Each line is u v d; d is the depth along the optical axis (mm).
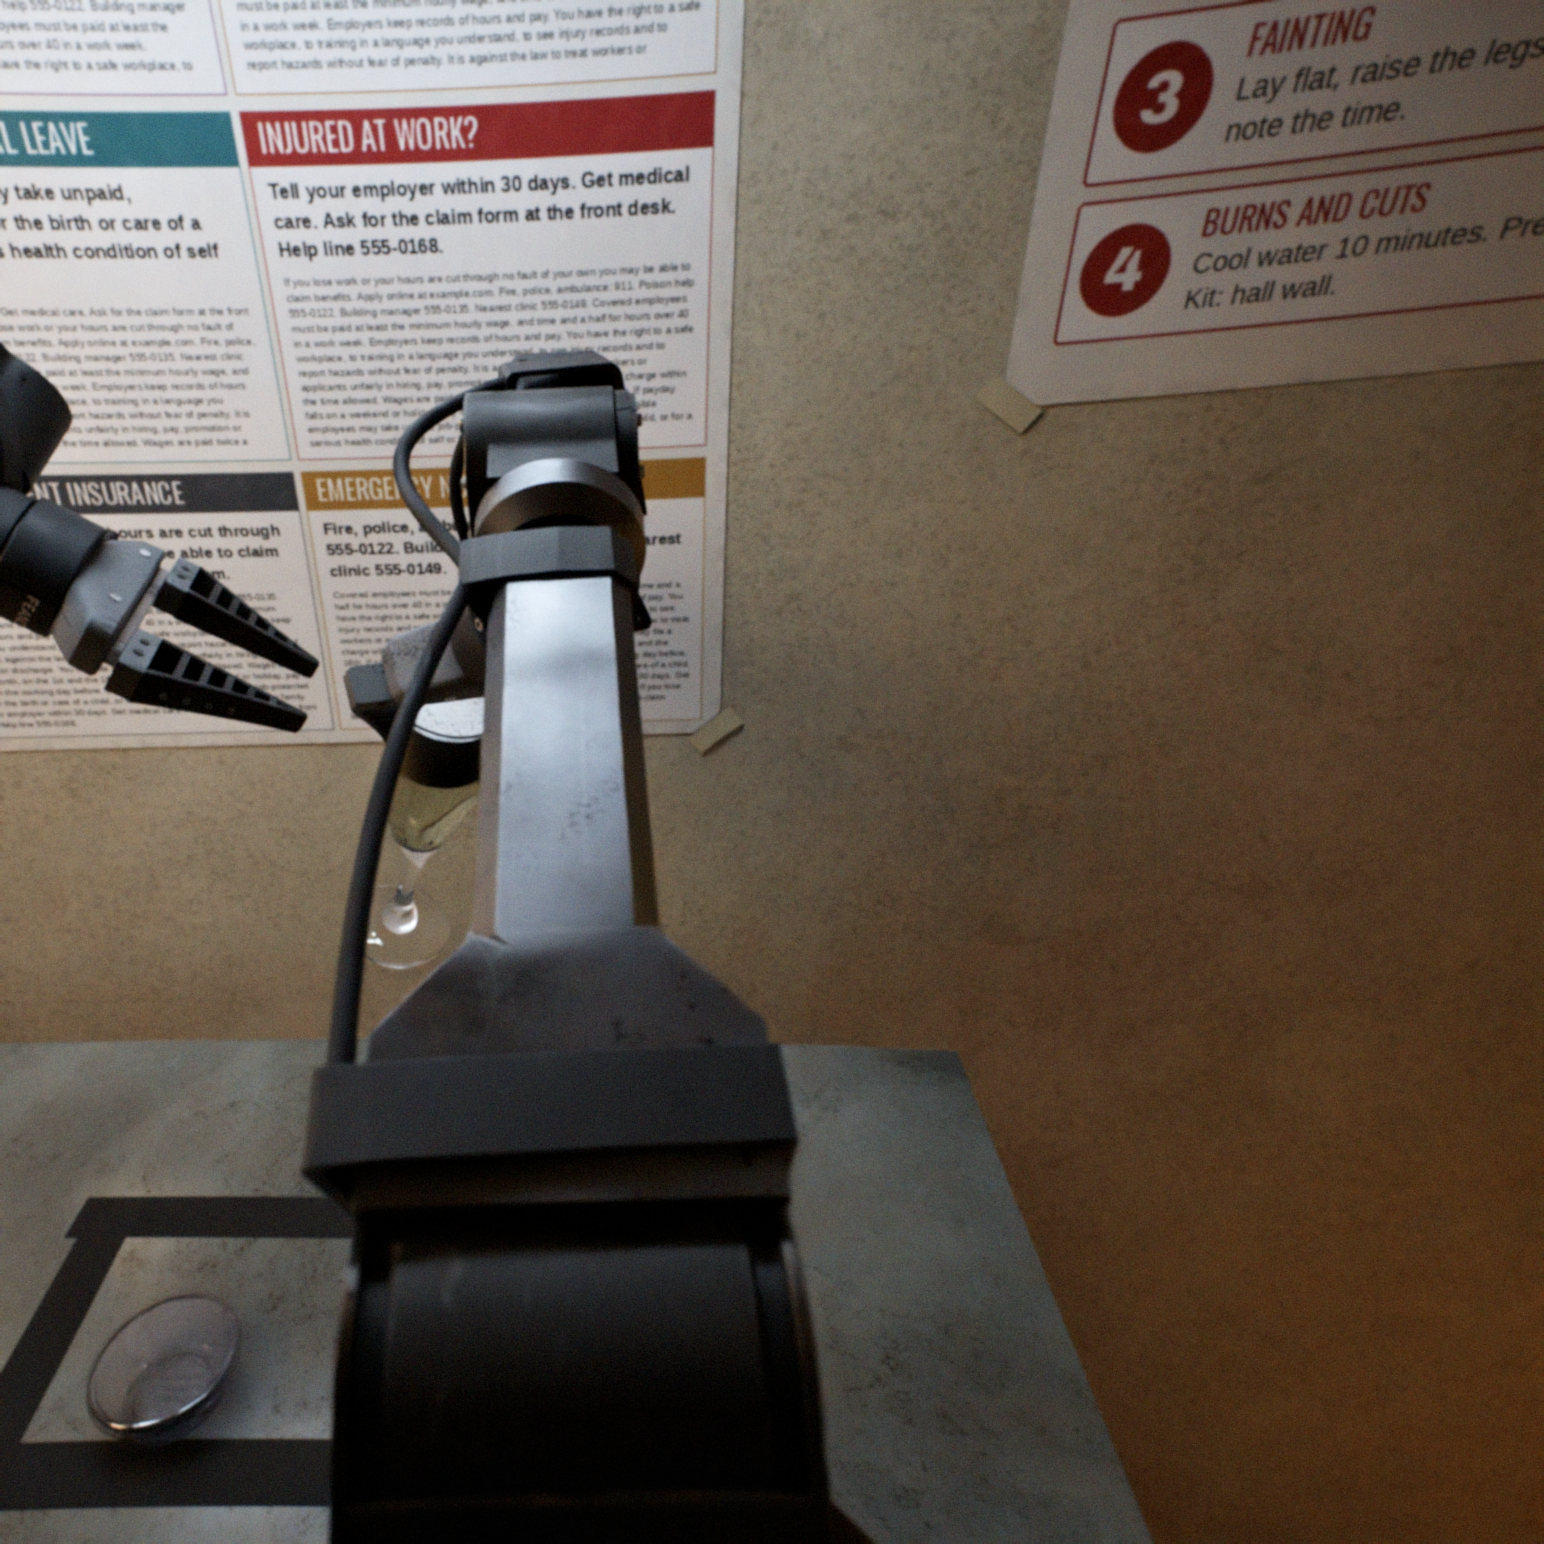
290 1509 607
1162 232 721
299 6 682
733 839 921
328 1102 213
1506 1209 1056
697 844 924
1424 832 898
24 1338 705
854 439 777
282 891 956
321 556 823
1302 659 839
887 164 707
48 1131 854
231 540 820
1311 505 792
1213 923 941
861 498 794
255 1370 674
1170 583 817
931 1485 605
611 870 249
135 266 744
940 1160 787
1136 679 849
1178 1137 1040
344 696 873
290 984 1000
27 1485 630
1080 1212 1085
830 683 857
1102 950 956
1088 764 881
